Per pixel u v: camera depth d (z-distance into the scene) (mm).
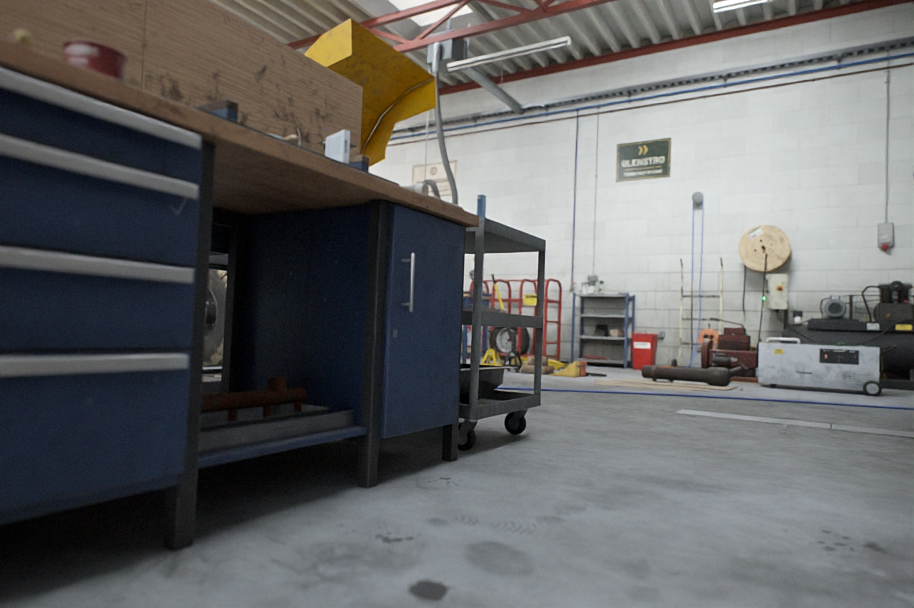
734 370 5605
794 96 7512
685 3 7342
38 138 941
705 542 1343
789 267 7434
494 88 8530
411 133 10521
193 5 1949
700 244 7976
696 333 7940
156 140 1105
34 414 941
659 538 1356
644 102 8460
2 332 903
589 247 8752
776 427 3185
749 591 1092
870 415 3894
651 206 8330
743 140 7780
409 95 5729
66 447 981
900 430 3275
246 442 1365
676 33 8078
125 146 1057
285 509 1458
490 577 1105
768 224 7578
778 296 6945
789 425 3285
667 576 1144
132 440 1074
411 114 5705
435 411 1921
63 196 972
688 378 5754
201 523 1337
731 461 2243
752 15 7758
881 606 1056
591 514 1514
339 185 1559
